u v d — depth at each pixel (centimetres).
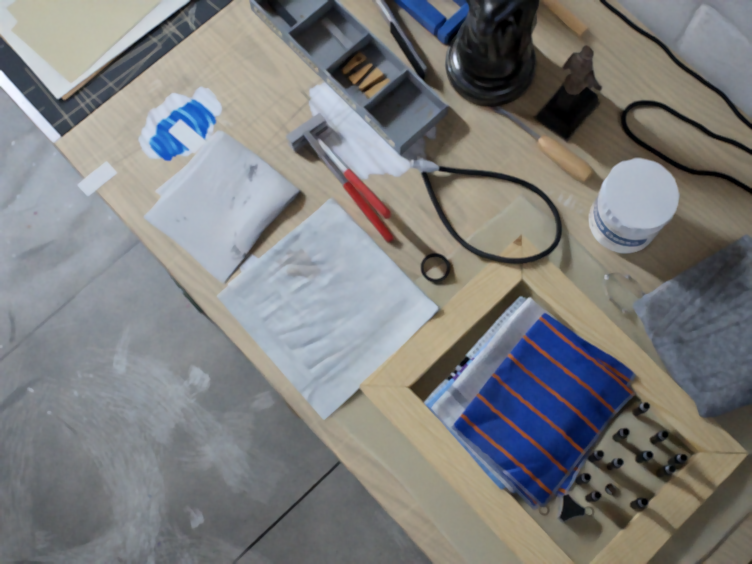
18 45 138.3
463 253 129.1
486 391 121.0
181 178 132.3
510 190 132.0
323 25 138.7
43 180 230.1
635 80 136.8
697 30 133.3
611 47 138.3
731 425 122.5
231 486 209.2
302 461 210.7
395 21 136.9
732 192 131.8
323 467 210.3
